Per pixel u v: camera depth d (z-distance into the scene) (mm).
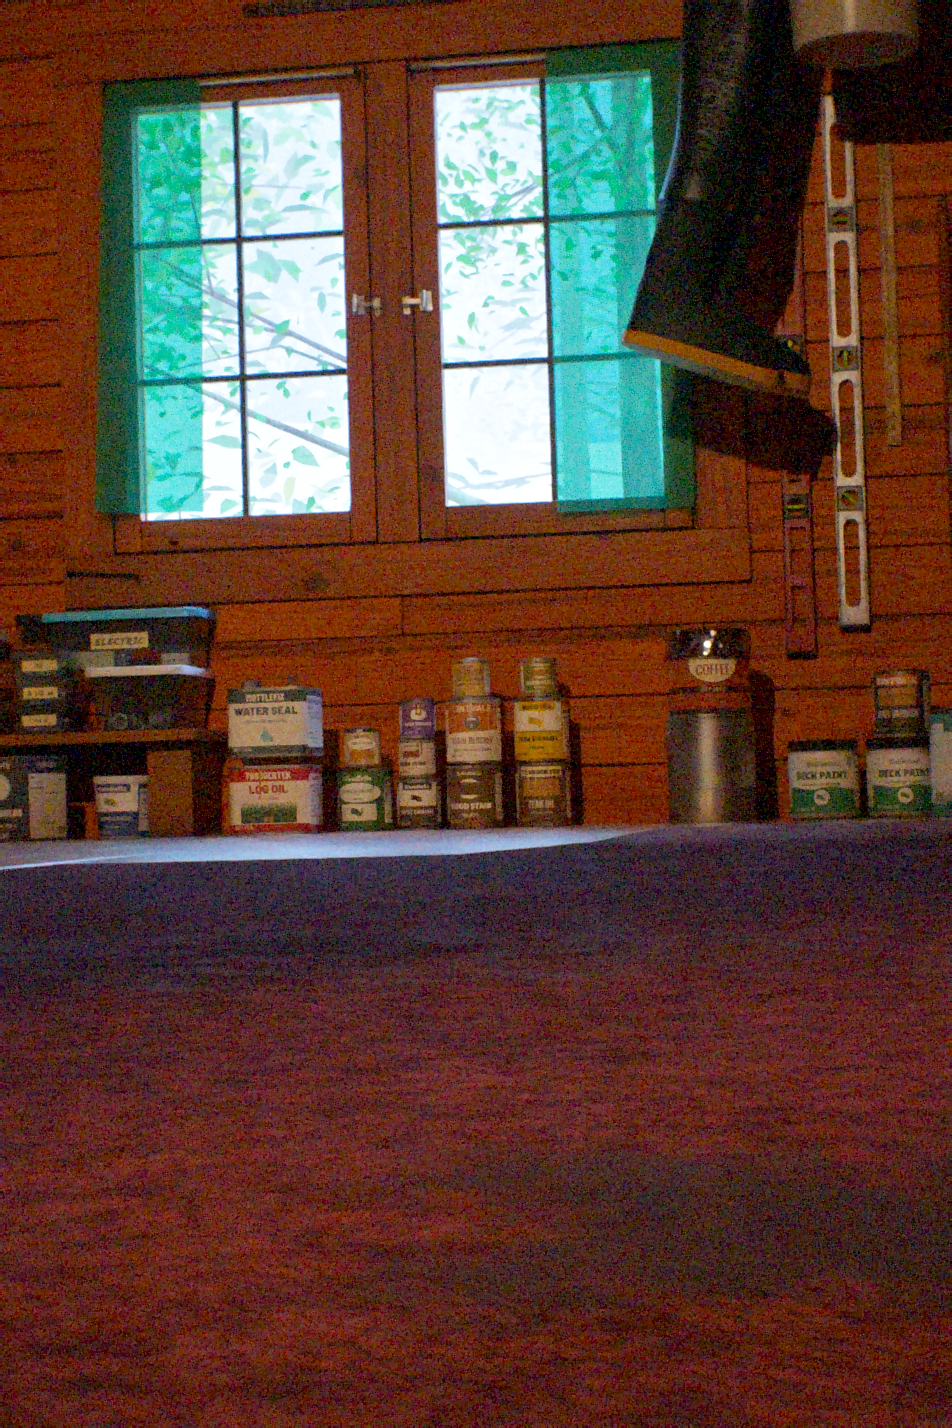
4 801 4776
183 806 4841
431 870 1870
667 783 4927
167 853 3175
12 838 4766
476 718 4754
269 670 5064
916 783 4592
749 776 4626
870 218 4898
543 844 3033
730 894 1284
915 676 4616
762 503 4915
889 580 4871
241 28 5095
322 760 5041
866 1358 234
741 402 4909
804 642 4875
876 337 4891
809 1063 486
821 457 4899
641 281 4499
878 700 4640
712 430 4916
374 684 5028
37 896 1555
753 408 4924
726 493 4908
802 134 4926
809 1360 234
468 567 4986
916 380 4874
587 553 4949
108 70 5138
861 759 4868
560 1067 492
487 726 4761
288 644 5059
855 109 4909
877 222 4896
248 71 5095
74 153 5145
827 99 4904
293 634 5058
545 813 4765
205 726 5082
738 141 4494
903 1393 220
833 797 4628
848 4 4375
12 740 4849
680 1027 568
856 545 4883
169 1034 588
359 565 5022
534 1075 479
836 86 4917
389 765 5018
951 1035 532
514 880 1594
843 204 4892
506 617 4990
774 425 4916
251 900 1390
